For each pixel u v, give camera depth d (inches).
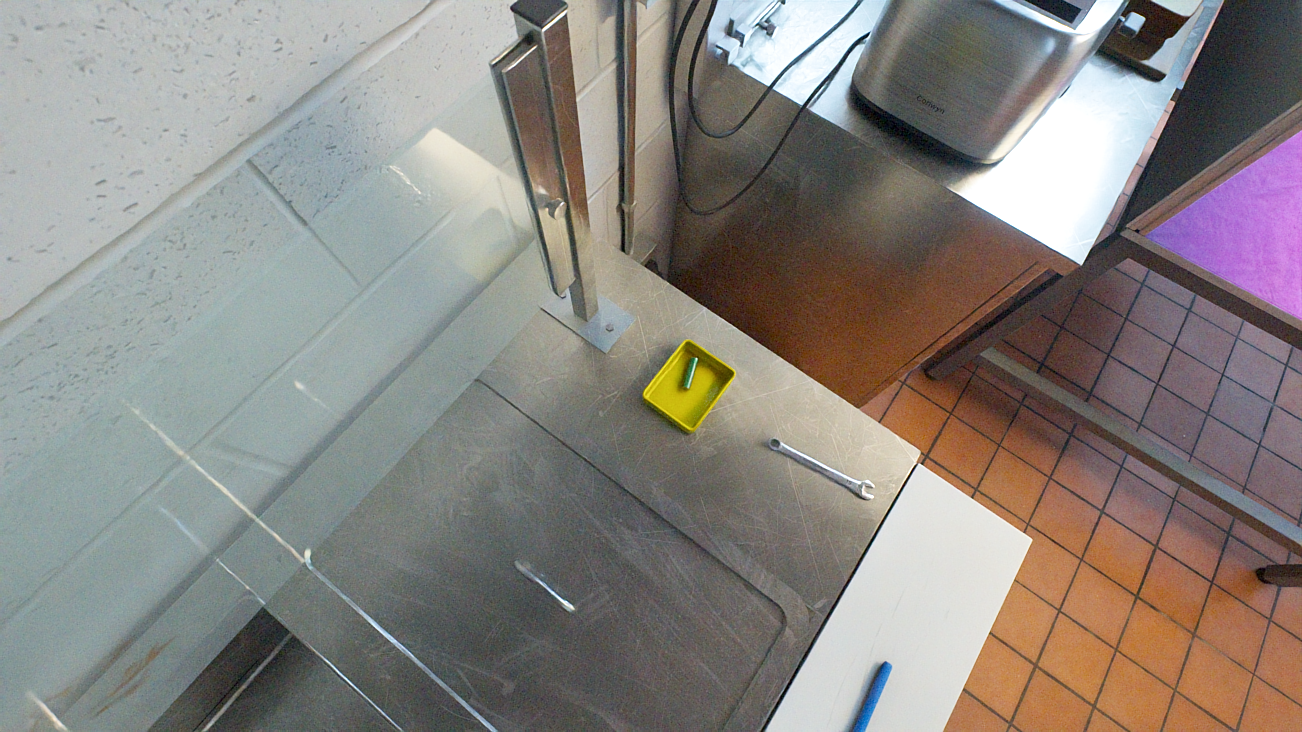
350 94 17.14
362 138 18.42
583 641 23.53
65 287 13.88
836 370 53.54
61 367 14.91
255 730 27.47
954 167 31.21
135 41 12.21
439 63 19.19
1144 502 61.56
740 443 26.75
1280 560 60.05
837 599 24.82
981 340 55.39
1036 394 56.85
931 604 24.63
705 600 24.31
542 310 28.69
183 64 13.17
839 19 34.86
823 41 34.13
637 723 22.59
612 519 25.31
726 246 48.71
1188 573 59.11
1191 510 61.49
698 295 58.85
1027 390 57.17
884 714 23.05
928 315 39.95
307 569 23.76
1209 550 60.06
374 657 22.73
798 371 28.19
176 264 15.82
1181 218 38.60
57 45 11.25
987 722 53.35
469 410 26.76
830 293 44.89
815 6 35.16
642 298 29.20
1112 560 59.20
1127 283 71.41
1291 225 38.84
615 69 28.33
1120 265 72.32
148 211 14.41
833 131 32.36
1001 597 24.87
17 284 13.03
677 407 27.06
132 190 13.84
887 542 25.47
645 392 26.67
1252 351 68.82
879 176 33.30
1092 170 31.60
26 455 15.51
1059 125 32.66
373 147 18.99
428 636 23.32
